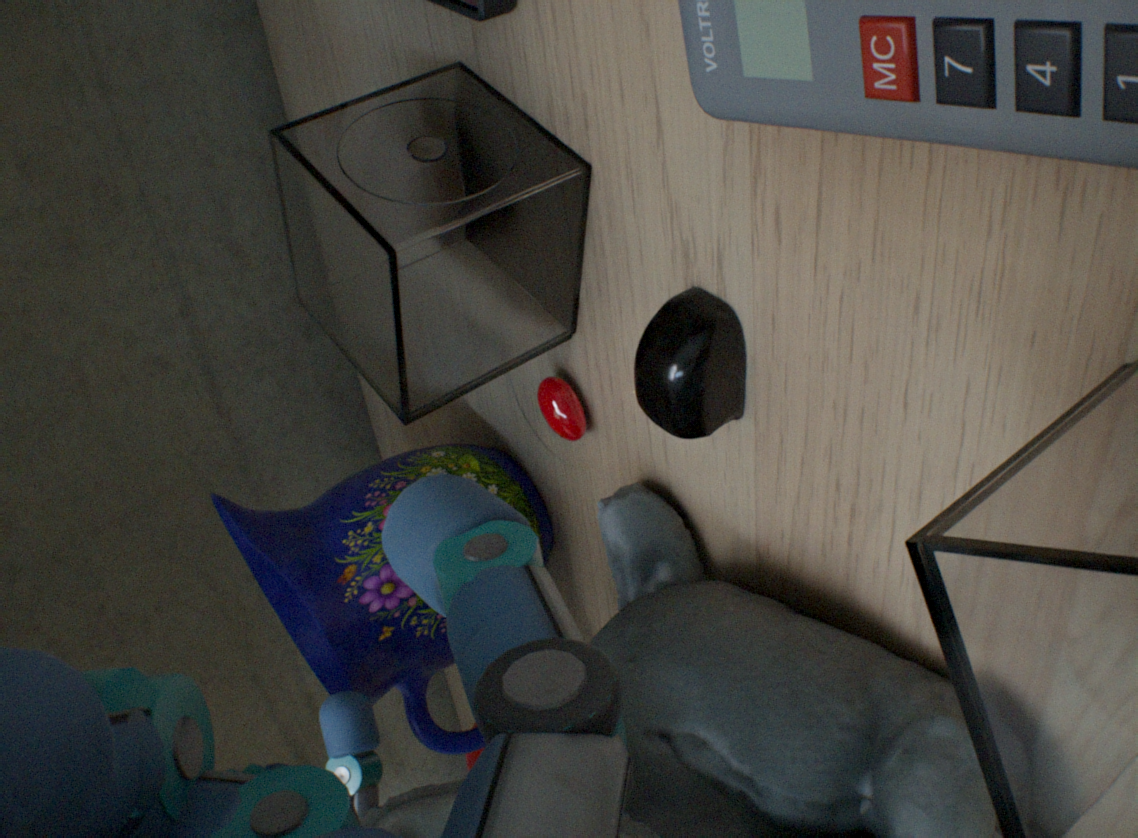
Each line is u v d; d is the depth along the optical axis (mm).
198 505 607
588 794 95
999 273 229
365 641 435
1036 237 217
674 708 305
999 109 193
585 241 361
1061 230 212
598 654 109
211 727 106
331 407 638
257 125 533
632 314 358
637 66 296
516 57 343
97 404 541
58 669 83
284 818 94
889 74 205
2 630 558
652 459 393
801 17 217
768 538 354
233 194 540
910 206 241
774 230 282
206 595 637
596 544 468
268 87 527
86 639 595
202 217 535
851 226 259
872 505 302
